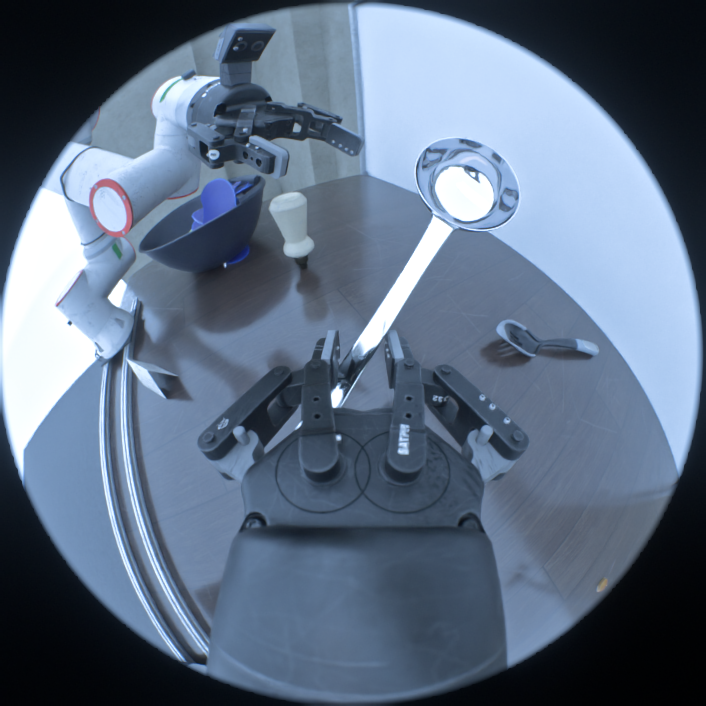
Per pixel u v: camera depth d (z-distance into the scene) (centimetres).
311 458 6.2
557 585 12.5
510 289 43.4
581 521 17.5
